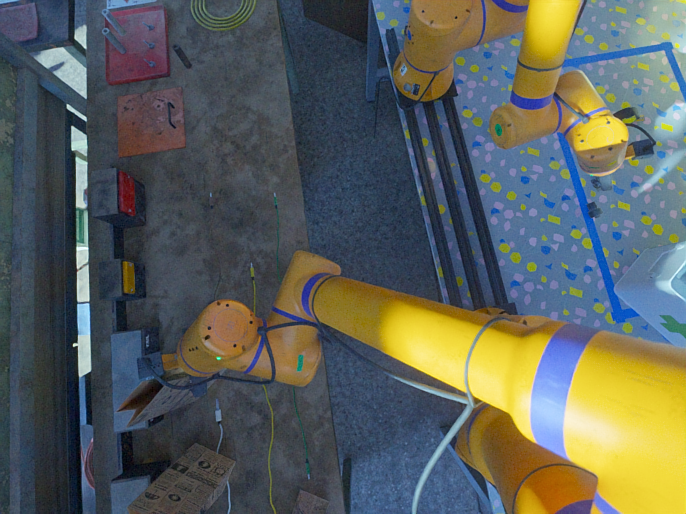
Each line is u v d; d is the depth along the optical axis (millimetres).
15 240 823
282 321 625
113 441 922
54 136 1028
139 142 1067
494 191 1130
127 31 1141
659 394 221
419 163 1117
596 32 1229
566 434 258
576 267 1083
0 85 853
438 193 1131
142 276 982
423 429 1708
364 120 2000
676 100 1179
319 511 846
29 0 1172
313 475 902
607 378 245
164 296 988
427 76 1059
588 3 1250
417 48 970
